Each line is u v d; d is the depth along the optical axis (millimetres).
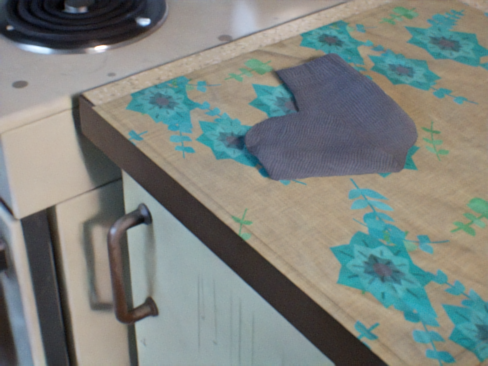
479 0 848
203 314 710
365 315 484
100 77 744
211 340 715
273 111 669
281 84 704
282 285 523
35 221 774
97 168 770
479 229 548
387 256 526
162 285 763
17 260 767
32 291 795
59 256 804
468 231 546
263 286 544
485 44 765
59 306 841
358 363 482
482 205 569
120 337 895
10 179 718
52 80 739
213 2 875
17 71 753
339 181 591
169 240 717
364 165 586
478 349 462
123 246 836
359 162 586
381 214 561
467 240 539
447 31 787
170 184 607
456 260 523
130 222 723
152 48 790
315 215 560
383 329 475
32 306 802
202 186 586
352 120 646
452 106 675
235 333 672
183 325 754
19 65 762
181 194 598
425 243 536
